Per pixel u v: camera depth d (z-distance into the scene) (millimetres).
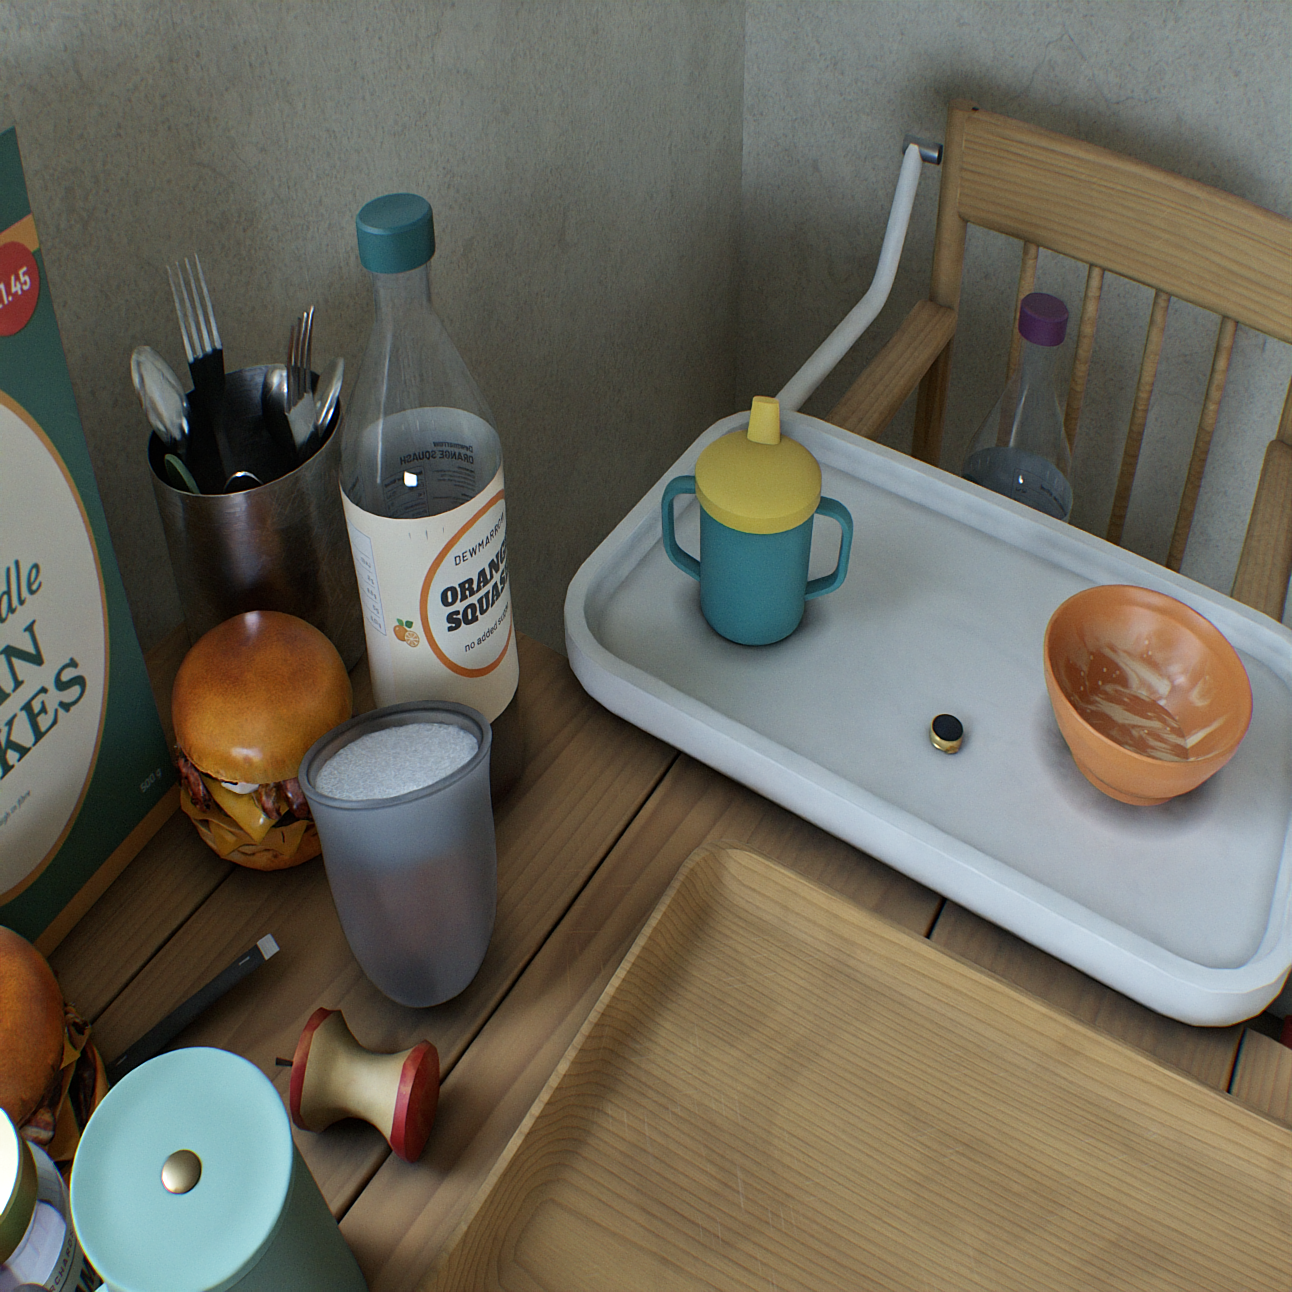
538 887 624
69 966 590
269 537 652
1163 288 897
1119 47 1052
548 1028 568
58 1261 410
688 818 653
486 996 580
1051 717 669
